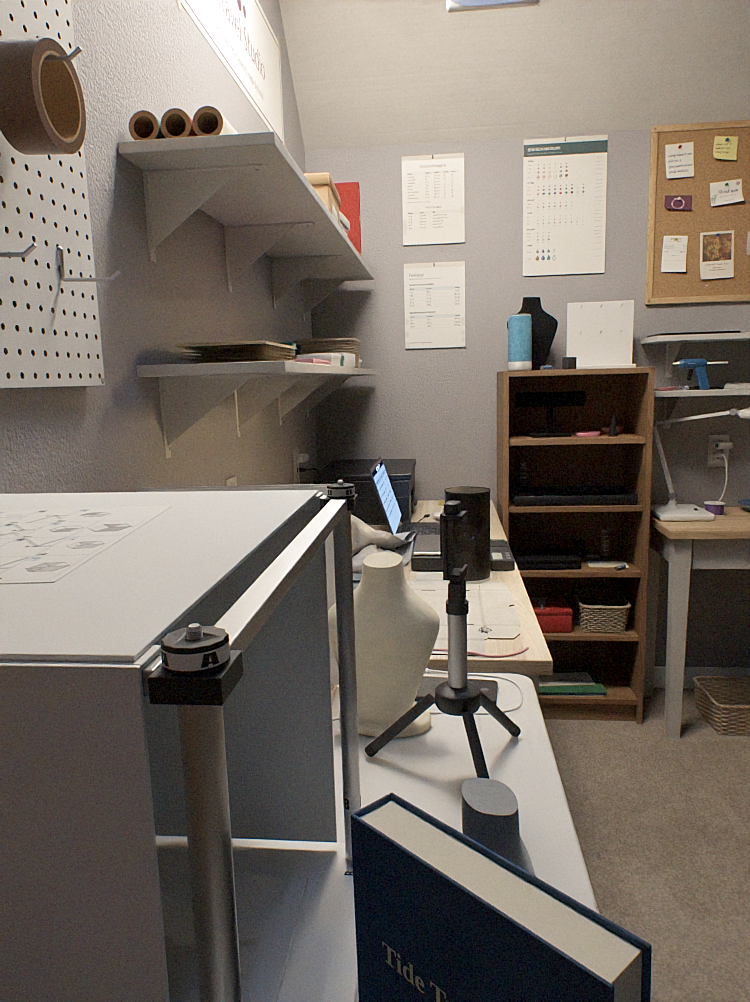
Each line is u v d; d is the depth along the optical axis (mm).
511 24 2157
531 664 1134
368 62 2266
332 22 2178
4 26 754
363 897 371
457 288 2533
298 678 648
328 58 2262
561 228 2464
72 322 885
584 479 2576
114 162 1055
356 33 2199
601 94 2308
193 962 542
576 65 2241
